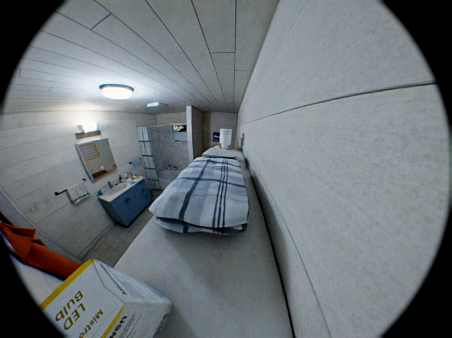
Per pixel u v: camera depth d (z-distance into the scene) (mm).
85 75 270
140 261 114
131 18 119
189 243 163
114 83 478
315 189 95
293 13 78
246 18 170
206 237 179
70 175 740
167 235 171
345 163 61
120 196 1344
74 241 669
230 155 515
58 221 526
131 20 125
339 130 66
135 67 381
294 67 121
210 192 198
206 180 236
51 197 487
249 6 129
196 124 2072
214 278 112
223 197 191
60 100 350
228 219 152
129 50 247
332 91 65
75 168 808
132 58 303
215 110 2179
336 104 65
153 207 156
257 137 392
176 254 140
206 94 1050
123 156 1693
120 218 1330
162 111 2106
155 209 152
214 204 177
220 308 76
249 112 611
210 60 423
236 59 405
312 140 104
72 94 370
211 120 2459
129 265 102
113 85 486
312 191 100
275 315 64
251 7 131
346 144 59
